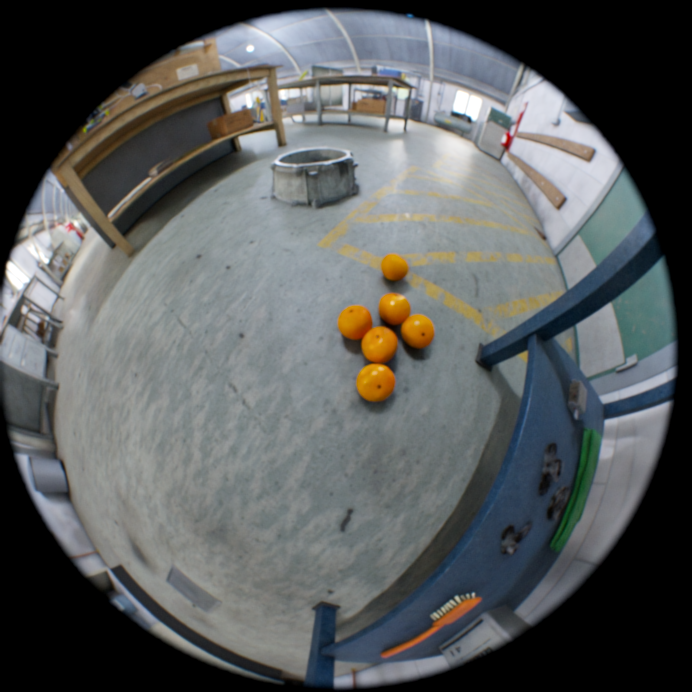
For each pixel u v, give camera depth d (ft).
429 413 1.196
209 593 0.506
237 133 2.228
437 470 1.059
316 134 3.934
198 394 1.243
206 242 1.829
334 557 0.843
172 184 2.930
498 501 0.474
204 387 1.263
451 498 0.972
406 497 1.006
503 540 0.367
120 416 1.123
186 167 2.895
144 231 2.290
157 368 1.308
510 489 0.485
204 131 2.318
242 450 1.121
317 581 0.741
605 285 0.215
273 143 3.668
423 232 1.796
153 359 1.337
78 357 1.347
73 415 0.986
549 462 0.467
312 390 1.263
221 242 1.799
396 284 1.537
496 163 4.899
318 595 0.668
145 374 1.287
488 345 1.236
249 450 1.123
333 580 0.747
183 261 1.746
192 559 0.689
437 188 2.286
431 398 1.230
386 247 1.689
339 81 2.891
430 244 1.728
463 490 0.984
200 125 2.025
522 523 0.391
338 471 1.086
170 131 1.461
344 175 1.773
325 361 1.327
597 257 0.777
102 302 1.698
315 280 1.553
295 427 1.182
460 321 1.425
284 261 1.637
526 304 1.512
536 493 0.441
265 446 1.136
